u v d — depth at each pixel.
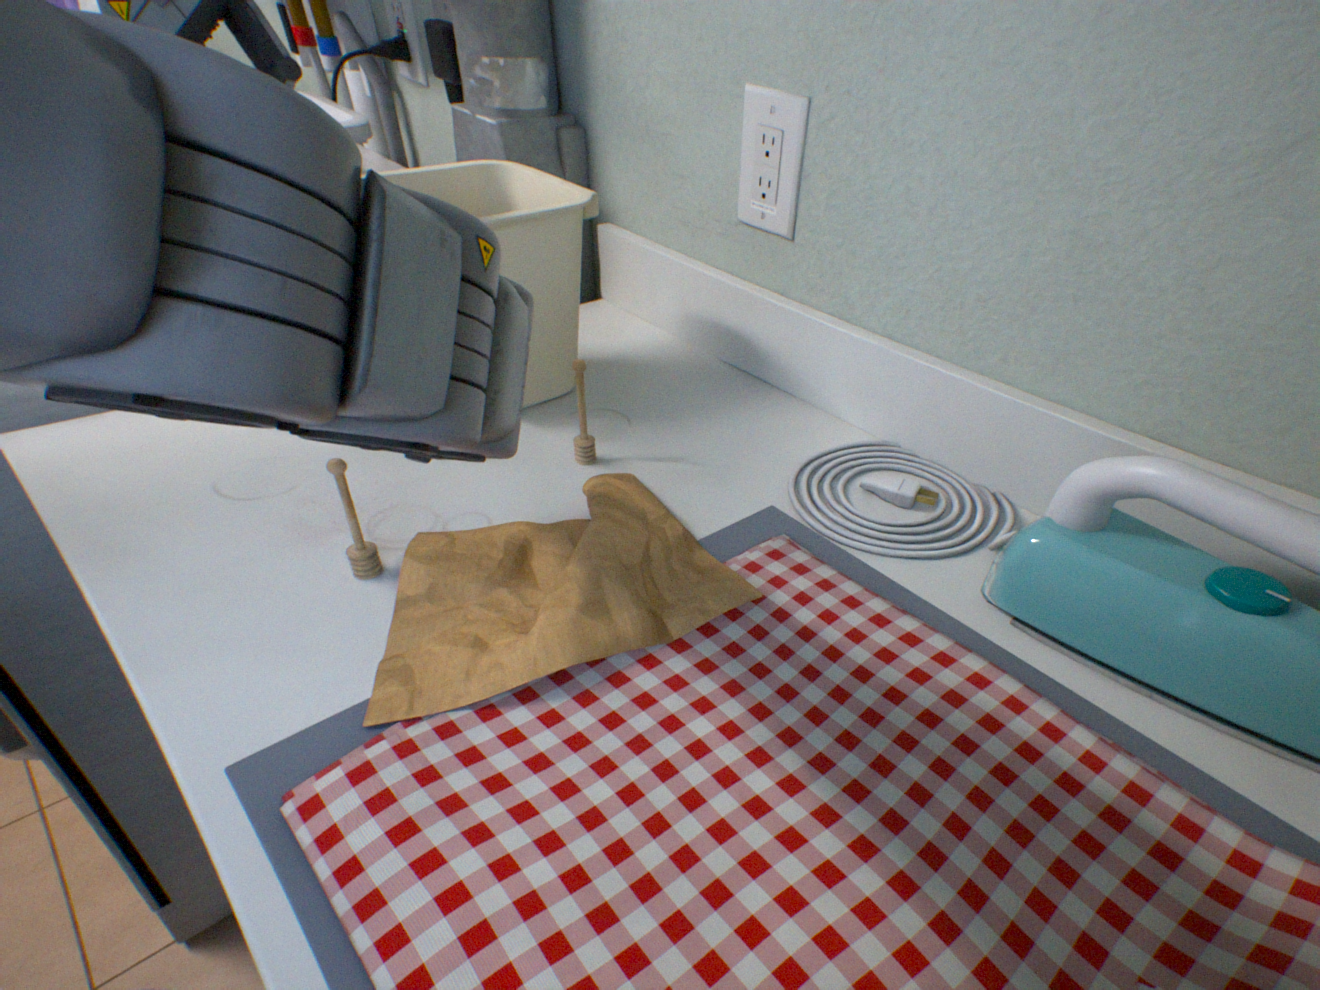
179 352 0.206
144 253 0.193
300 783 0.483
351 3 1.275
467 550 0.636
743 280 0.904
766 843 0.450
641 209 0.998
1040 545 0.579
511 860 0.440
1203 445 0.620
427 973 0.399
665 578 0.607
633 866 0.438
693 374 0.930
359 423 0.276
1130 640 0.550
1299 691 0.506
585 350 0.973
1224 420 0.603
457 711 0.514
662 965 0.401
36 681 0.952
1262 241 0.548
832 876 0.437
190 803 0.481
